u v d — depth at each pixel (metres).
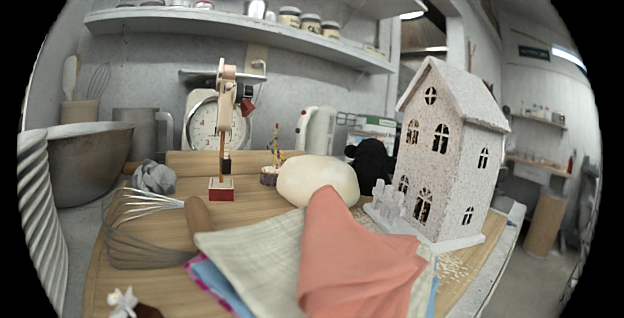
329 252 0.169
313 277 0.133
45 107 0.225
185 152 0.394
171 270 0.148
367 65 0.796
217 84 0.265
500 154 0.217
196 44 0.559
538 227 1.384
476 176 0.215
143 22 0.389
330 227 0.214
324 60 0.806
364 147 0.379
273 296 0.126
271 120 0.754
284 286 0.140
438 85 0.226
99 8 0.329
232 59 0.632
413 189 0.270
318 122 0.642
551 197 1.268
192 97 0.457
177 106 0.580
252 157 0.459
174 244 0.183
